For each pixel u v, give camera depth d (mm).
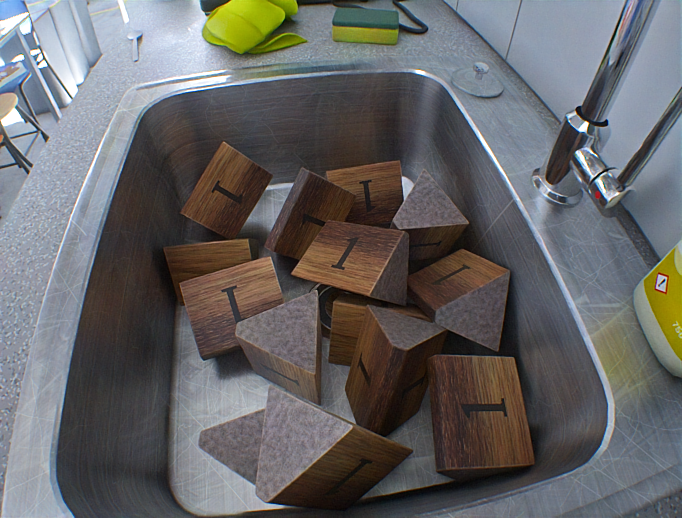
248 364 416
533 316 310
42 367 232
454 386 311
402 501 291
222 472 346
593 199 266
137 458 296
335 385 402
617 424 206
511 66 483
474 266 376
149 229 412
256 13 469
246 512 324
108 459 255
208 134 497
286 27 558
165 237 456
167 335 417
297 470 224
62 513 177
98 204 326
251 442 275
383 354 313
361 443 237
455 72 450
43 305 261
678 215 259
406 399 338
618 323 250
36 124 1596
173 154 491
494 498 189
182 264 433
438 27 563
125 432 289
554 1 361
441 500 235
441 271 401
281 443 242
